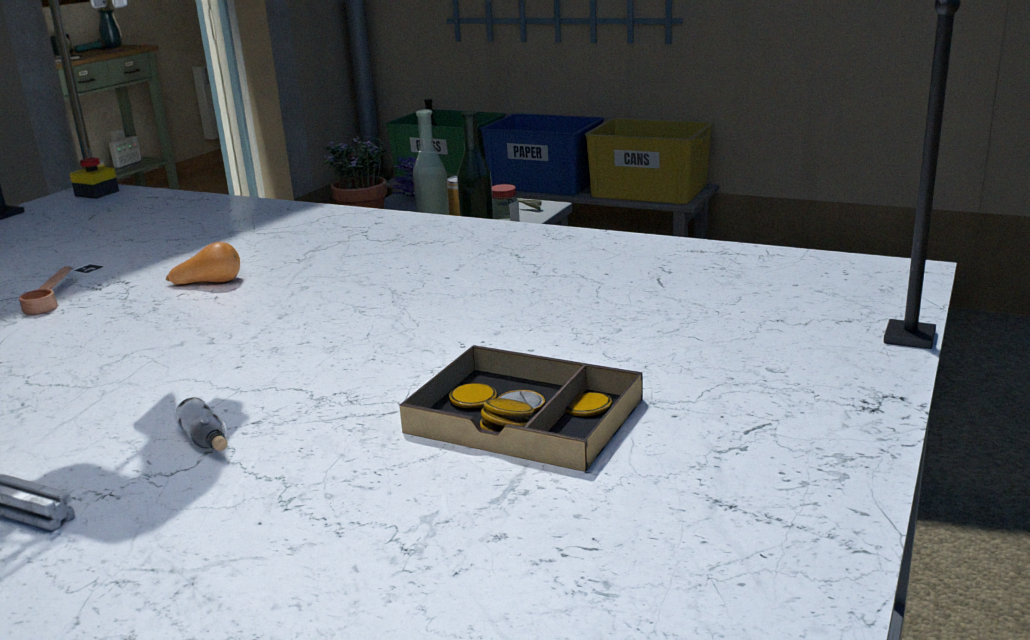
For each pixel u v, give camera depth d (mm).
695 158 3504
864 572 853
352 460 1071
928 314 1360
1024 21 3123
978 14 3171
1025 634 1994
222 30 3785
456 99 4124
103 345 1401
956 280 3512
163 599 866
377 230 1847
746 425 1100
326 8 4030
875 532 905
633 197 3586
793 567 864
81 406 1225
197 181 5833
